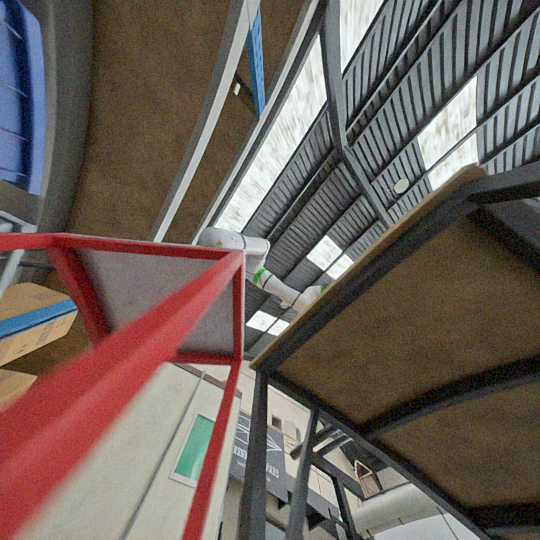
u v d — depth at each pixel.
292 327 0.671
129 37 0.765
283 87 2.638
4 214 0.558
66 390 0.067
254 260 0.906
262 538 0.399
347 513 4.009
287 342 0.669
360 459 7.807
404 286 0.584
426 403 0.752
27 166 0.500
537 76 4.472
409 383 0.757
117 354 0.080
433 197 0.481
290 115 3.156
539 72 4.550
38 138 0.482
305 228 5.224
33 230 1.095
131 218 1.014
